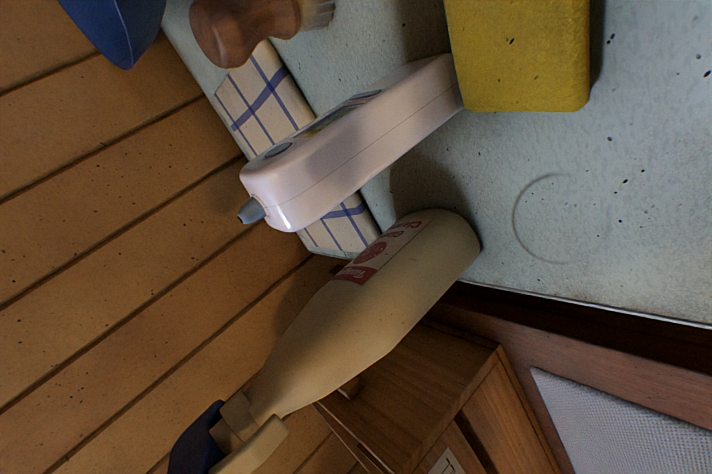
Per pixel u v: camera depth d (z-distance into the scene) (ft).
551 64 0.472
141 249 1.615
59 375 1.482
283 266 1.977
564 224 0.696
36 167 1.404
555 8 0.430
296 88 1.055
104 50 1.291
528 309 1.031
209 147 1.740
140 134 1.584
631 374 0.809
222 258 1.805
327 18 0.780
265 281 1.929
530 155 0.659
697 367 0.688
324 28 0.838
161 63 1.609
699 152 0.473
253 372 1.923
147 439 1.671
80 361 1.518
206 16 0.630
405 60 0.729
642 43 0.447
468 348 1.180
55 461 1.490
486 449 1.129
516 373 1.178
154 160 1.620
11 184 1.368
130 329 1.610
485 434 1.121
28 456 1.441
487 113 0.670
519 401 1.208
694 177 0.494
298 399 0.729
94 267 1.525
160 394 1.690
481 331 1.175
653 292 0.646
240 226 1.842
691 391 0.717
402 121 0.592
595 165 0.584
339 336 0.737
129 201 1.579
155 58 1.595
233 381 1.869
